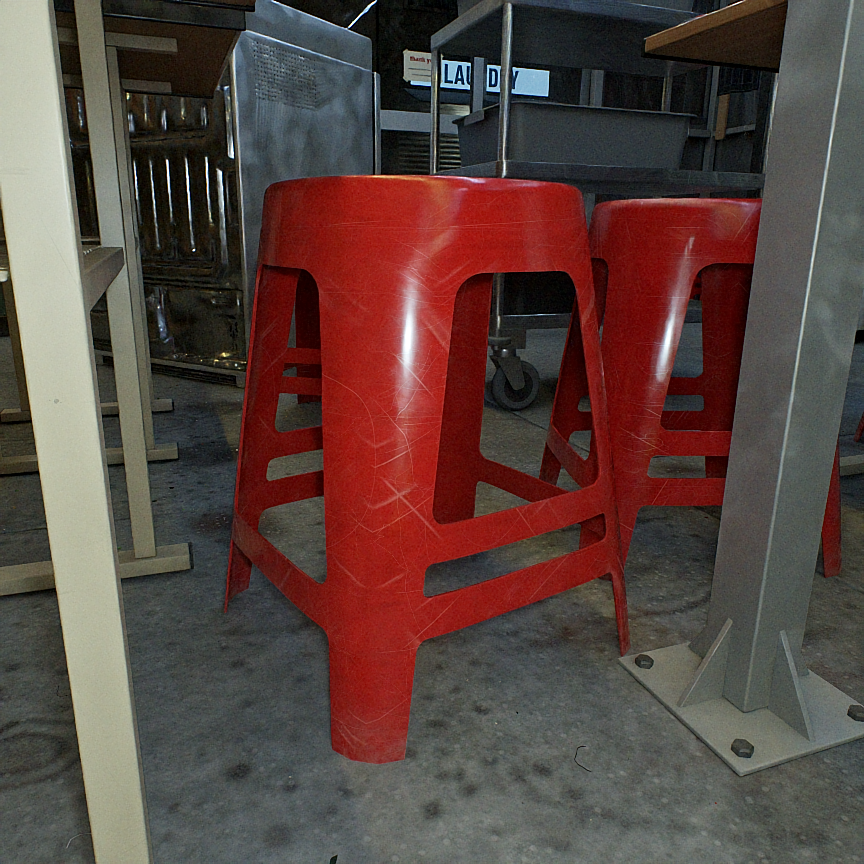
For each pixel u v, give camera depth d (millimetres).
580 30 1624
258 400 781
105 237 777
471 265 552
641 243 854
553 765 584
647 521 1083
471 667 714
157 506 1115
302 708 649
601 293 1111
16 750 592
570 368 1138
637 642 761
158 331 2040
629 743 610
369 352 550
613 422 881
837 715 641
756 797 553
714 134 4237
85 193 2087
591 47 1771
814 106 521
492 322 1628
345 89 2044
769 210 566
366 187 541
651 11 1557
